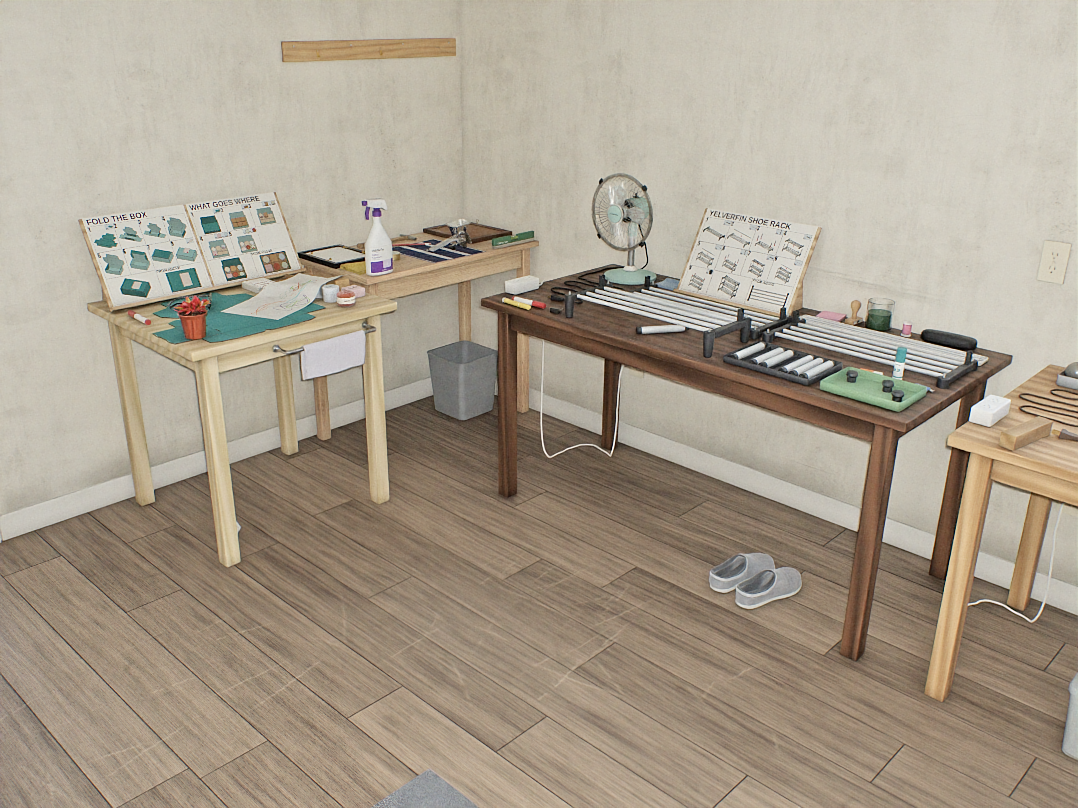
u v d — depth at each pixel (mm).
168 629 2805
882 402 2447
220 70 3374
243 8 3375
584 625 2844
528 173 4014
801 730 2439
